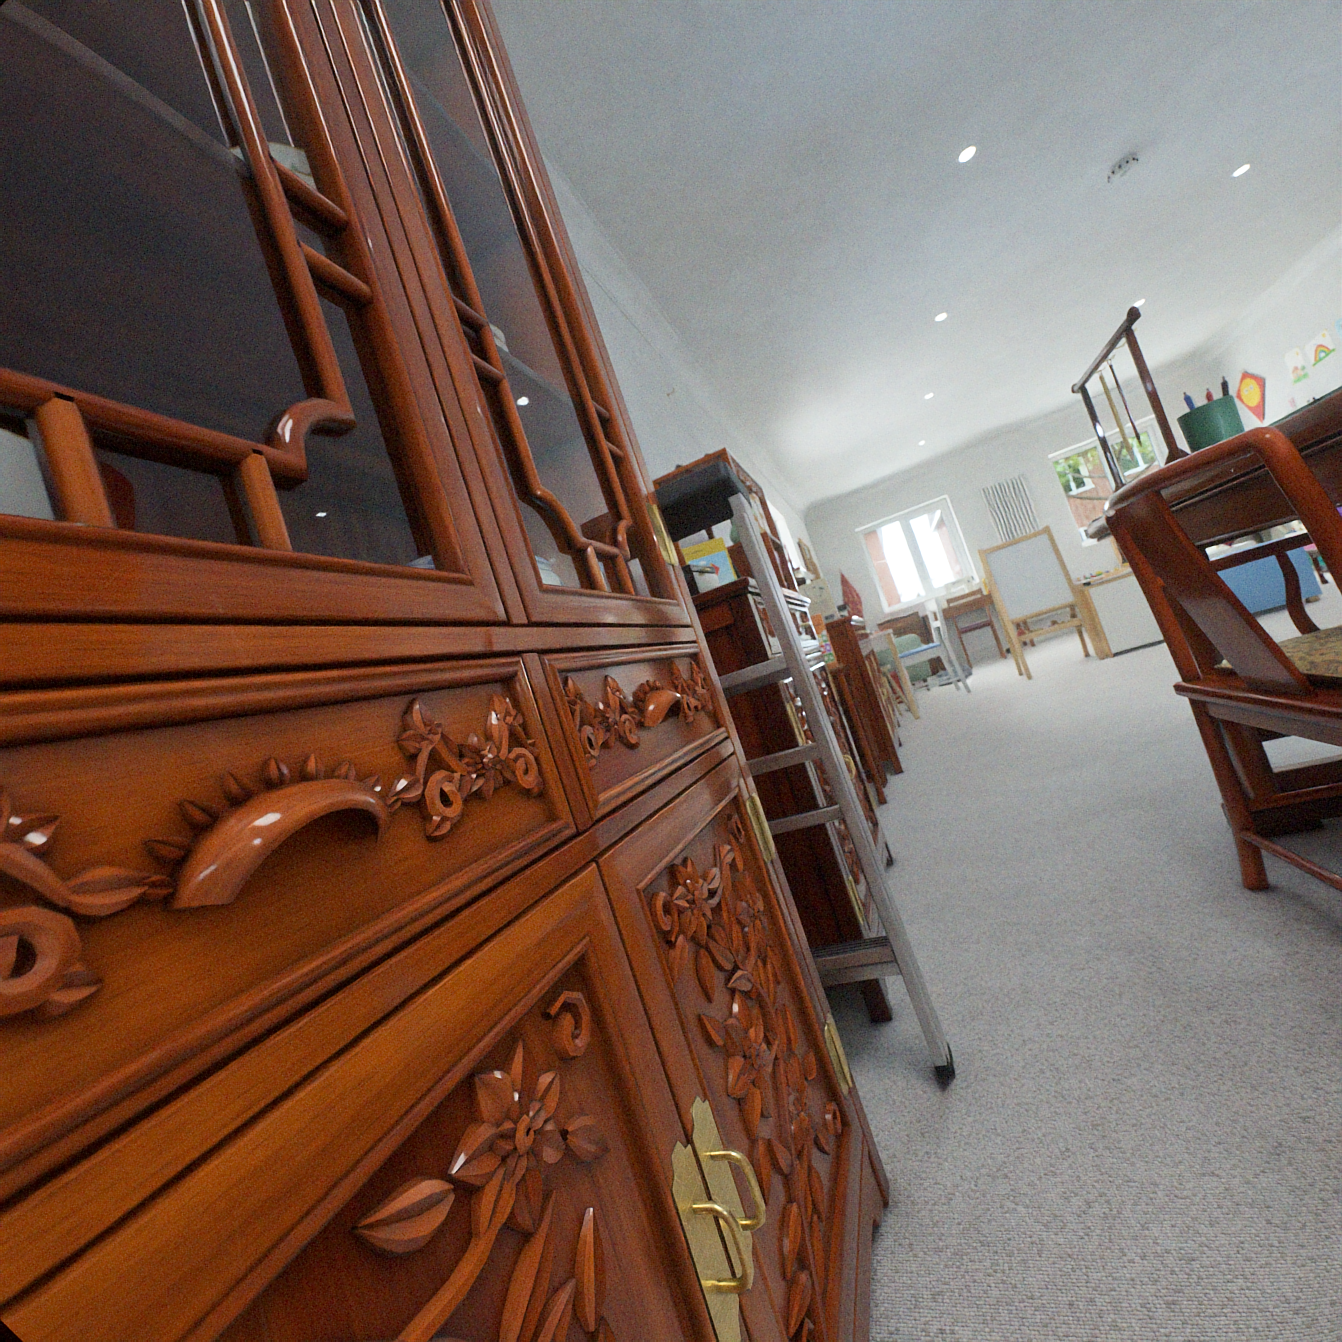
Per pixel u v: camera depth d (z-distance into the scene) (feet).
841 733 5.945
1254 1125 2.440
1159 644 14.472
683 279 9.374
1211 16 7.788
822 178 8.267
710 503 2.926
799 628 5.570
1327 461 2.847
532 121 6.275
